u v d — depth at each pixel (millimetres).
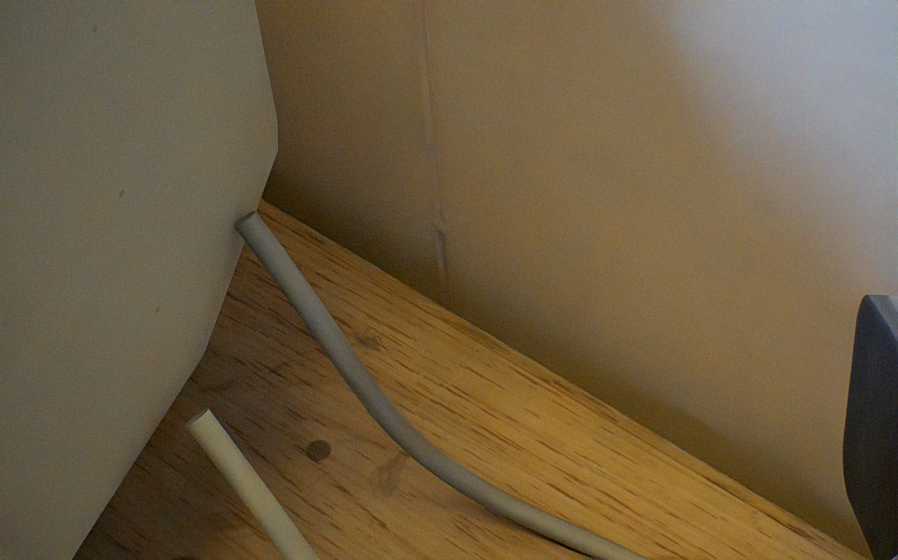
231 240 421
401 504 510
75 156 340
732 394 509
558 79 459
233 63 398
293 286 425
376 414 458
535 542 500
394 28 492
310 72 538
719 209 452
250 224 419
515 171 502
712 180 446
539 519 494
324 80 536
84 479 389
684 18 411
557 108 468
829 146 409
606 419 524
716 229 459
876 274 429
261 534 506
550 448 519
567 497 508
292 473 518
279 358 543
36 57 317
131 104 352
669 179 457
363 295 556
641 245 486
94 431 386
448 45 480
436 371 537
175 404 535
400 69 504
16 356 346
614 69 441
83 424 380
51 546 386
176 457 523
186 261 397
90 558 504
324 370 540
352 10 499
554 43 449
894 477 157
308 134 565
